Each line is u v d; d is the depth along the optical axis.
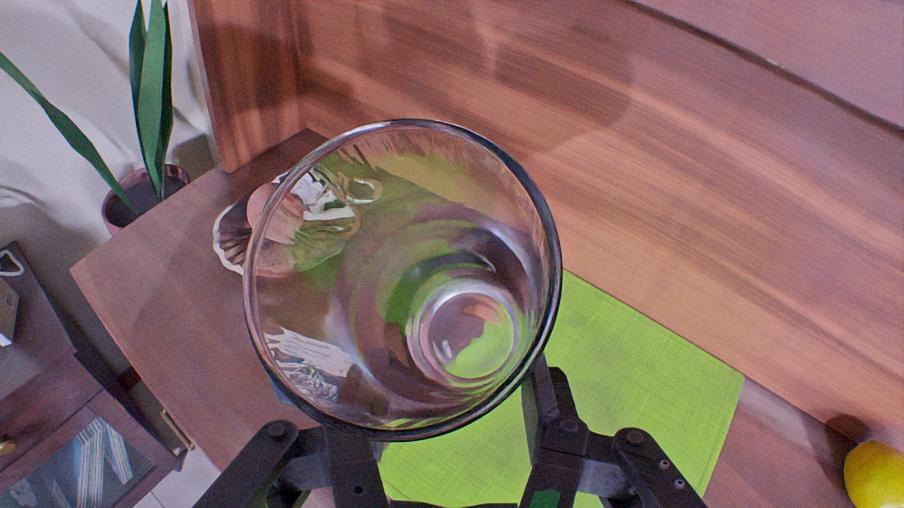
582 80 0.468
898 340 0.382
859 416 0.455
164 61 0.725
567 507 0.099
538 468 0.111
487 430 0.480
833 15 0.121
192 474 1.183
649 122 0.449
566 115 0.504
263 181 0.713
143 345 0.503
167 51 0.713
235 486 0.106
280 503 0.125
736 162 0.413
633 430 0.129
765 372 0.520
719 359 0.559
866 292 0.382
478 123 0.585
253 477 0.110
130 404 1.031
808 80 0.139
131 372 1.302
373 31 0.595
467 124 0.597
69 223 0.934
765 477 0.450
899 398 0.412
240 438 0.448
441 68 0.568
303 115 0.793
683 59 0.389
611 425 0.490
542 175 0.573
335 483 0.105
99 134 0.908
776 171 0.390
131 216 0.858
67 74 0.774
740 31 0.145
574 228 0.590
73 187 0.906
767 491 0.438
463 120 0.597
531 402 0.152
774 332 0.483
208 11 0.534
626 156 0.488
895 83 0.121
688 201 0.471
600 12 0.411
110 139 0.941
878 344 0.399
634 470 0.114
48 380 0.661
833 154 0.343
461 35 0.521
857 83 0.128
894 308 0.370
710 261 0.493
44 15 0.690
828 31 0.125
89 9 0.747
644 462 0.117
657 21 0.383
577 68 0.463
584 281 0.626
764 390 0.529
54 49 0.729
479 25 0.500
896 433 0.435
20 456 0.669
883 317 0.382
